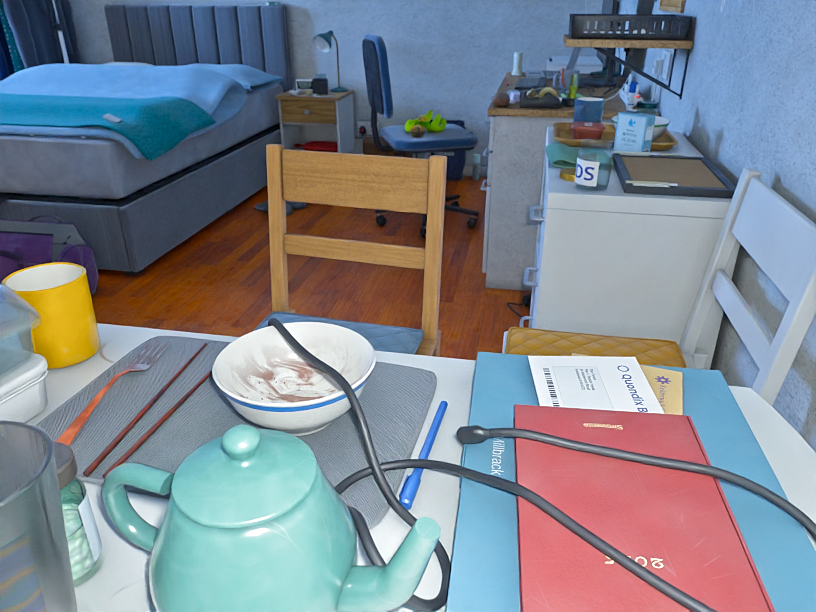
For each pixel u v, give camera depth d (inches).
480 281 109.23
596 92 109.42
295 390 25.44
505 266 104.68
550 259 54.21
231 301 101.95
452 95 164.86
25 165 105.31
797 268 36.37
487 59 159.53
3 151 105.16
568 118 92.94
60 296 26.33
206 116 119.97
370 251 53.83
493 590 16.12
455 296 103.78
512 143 95.98
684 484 18.44
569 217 52.35
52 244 95.13
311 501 14.51
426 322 53.94
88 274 101.66
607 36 76.37
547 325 56.91
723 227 48.21
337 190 52.94
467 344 89.52
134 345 29.46
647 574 15.34
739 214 46.41
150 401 24.90
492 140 96.50
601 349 50.16
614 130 74.39
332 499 15.40
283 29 162.53
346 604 14.82
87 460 22.03
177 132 110.37
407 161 50.47
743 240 44.79
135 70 133.46
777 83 47.02
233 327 93.98
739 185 46.61
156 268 114.18
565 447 19.73
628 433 20.49
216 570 13.54
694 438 20.25
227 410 24.69
